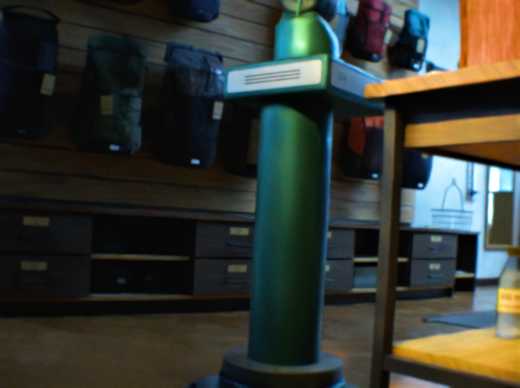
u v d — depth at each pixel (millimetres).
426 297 4066
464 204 4970
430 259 4353
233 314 3000
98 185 3093
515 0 1075
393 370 1189
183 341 2258
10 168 2823
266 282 1372
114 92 2850
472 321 3025
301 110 1369
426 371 1123
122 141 2911
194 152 3144
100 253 2746
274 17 3761
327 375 1323
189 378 1727
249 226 3126
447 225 4828
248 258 3430
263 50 3710
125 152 2957
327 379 1323
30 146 2881
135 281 3023
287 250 1357
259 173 1421
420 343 1256
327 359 1431
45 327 2301
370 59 4041
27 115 2631
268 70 1369
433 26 4746
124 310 2783
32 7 2697
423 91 1147
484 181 5153
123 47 2853
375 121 3911
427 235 3974
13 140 2831
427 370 1121
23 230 2451
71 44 2998
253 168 3368
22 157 2858
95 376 1663
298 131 1367
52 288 2523
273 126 1387
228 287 3051
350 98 1355
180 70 3089
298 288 1356
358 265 4066
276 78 1353
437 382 1100
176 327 2542
